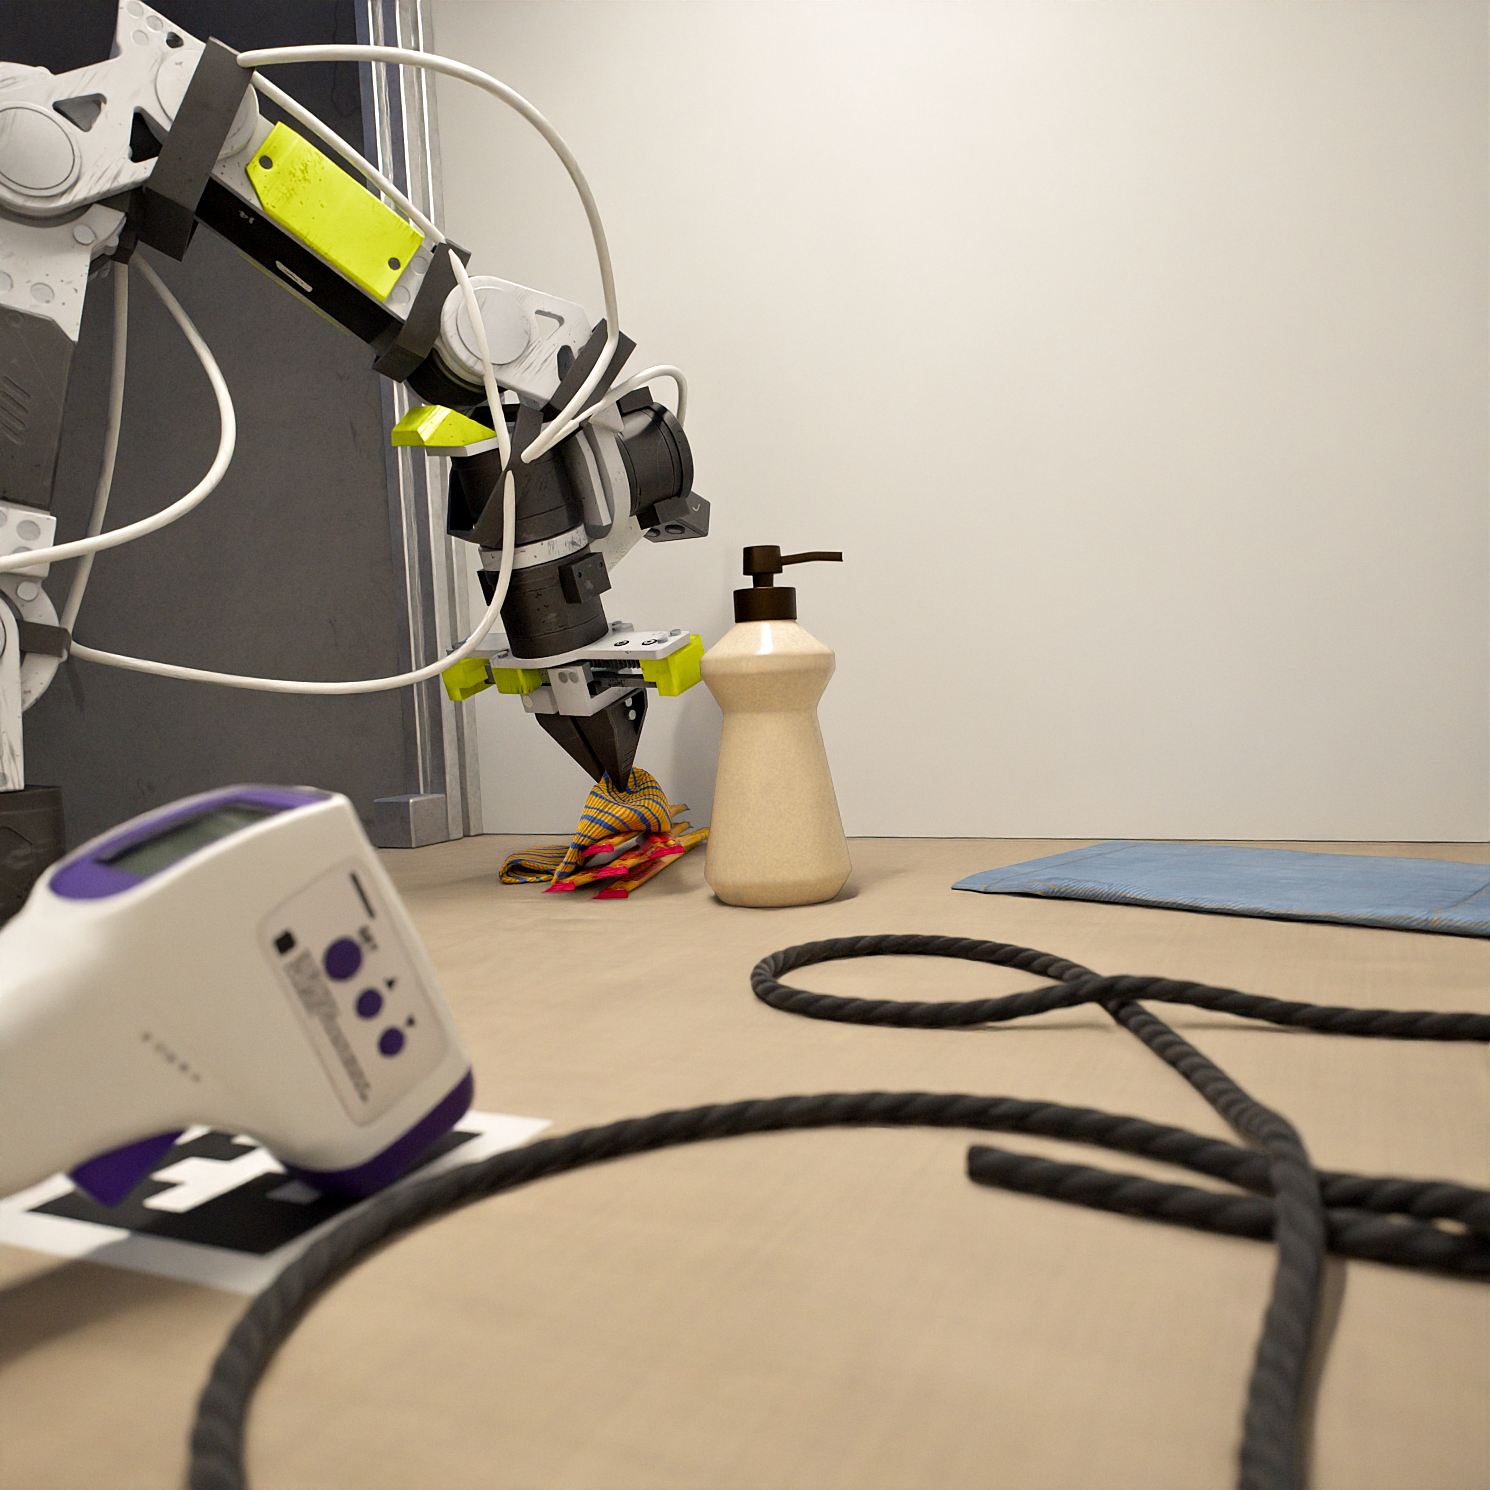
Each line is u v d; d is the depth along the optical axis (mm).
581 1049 392
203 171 548
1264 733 749
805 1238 253
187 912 241
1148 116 752
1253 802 754
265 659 1393
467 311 611
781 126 849
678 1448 186
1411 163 697
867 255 830
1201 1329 211
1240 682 752
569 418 622
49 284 532
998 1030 390
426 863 841
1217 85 735
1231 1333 210
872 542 843
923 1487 174
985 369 803
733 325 874
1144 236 757
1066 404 783
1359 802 730
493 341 618
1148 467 766
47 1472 188
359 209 592
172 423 1424
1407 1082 326
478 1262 249
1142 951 485
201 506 1415
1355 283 712
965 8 792
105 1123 236
